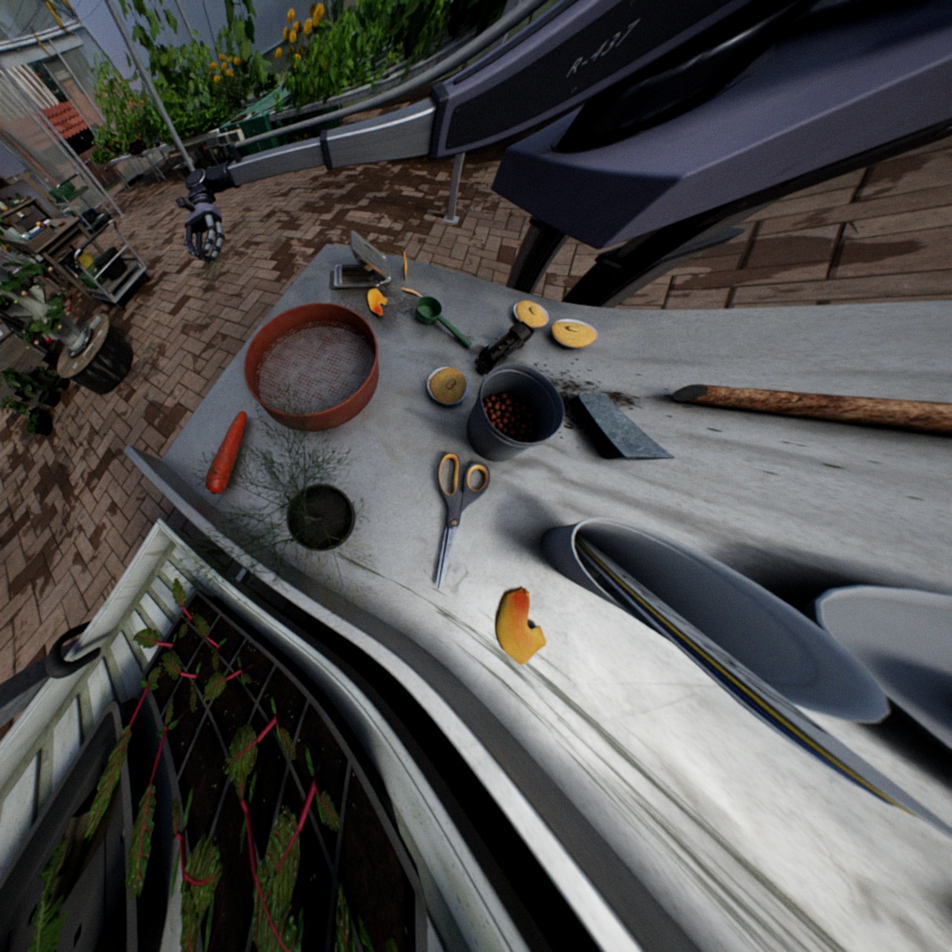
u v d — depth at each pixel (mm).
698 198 411
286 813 301
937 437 318
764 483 312
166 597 544
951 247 1112
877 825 243
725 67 419
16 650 1271
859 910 236
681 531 301
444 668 283
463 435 428
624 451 322
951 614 272
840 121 379
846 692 217
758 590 233
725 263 1237
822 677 222
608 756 256
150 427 1746
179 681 415
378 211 2233
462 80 431
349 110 475
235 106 4041
